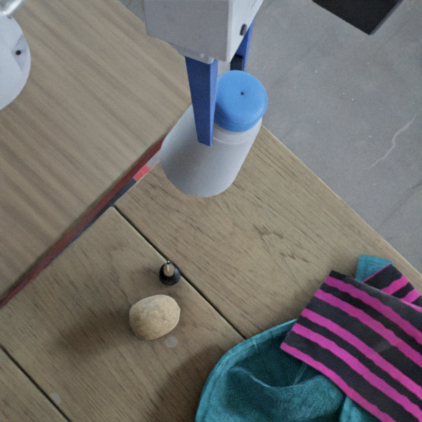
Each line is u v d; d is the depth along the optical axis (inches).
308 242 30.46
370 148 63.26
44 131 31.85
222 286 29.89
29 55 32.42
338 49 65.42
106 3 33.43
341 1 11.65
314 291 29.97
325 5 11.86
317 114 63.85
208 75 16.45
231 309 29.68
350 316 28.66
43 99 32.20
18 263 30.42
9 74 30.86
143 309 27.78
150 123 32.10
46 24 33.07
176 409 28.67
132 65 32.73
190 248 30.23
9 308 29.39
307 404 27.72
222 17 13.77
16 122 31.90
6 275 30.28
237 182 30.98
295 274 30.12
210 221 30.53
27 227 30.80
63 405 28.56
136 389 28.80
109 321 29.40
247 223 30.57
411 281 30.21
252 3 14.82
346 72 64.91
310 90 64.37
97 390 28.74
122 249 30.12
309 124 63.60
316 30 65.80
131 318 28.03
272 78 64.53
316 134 63.40
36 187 31.23
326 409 28.04
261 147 31.39
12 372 28.79
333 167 62.73
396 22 66.26
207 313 29.61
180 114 32.28
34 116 32.00
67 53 32.77
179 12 14.16
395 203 62.14
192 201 30.71
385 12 11.46
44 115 32.02
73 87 32.39
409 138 63.60
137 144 31.85
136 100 32.34
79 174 31.43
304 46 65.38
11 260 30.44
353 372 28.09
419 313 28.50
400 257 30.44
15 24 31.65
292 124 63.55
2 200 31.04
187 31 14.53
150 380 28.90
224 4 13.46
